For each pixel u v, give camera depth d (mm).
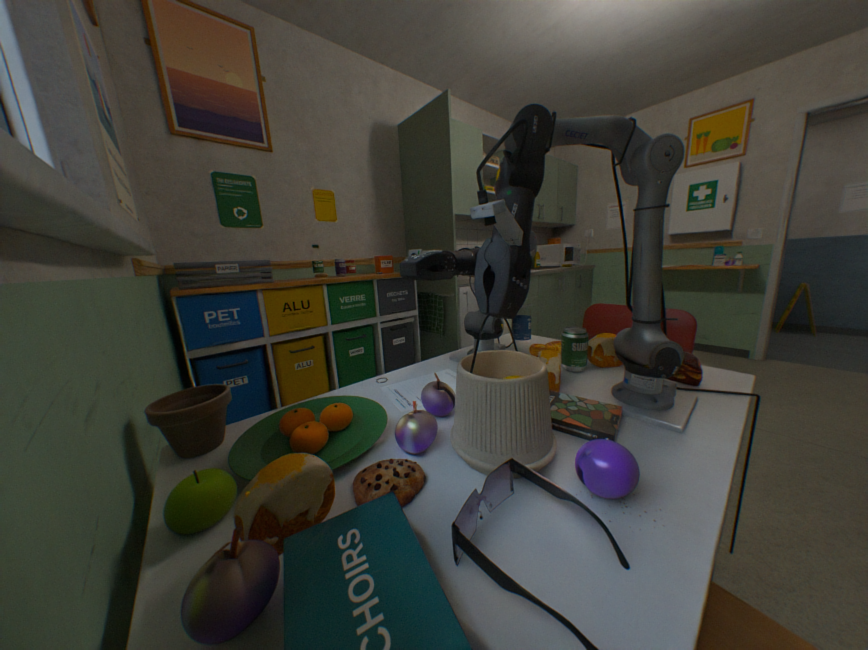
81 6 922
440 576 290
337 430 531
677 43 2080
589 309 1319
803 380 2244
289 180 1837
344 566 245
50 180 189
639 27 1912
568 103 2822
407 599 219
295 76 1793
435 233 2143
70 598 239
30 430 234
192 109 1505
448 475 424
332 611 214
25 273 277
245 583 240
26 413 234
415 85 2341
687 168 2839
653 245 518
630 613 253
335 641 197
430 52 2040
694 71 2419
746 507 1181
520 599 267
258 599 243
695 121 2737
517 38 1951
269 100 1721
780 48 2195
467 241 2918
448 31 1862
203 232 1597
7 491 198
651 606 257
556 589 274
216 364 1420
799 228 3403
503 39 1954
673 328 1078
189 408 461
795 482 1293
